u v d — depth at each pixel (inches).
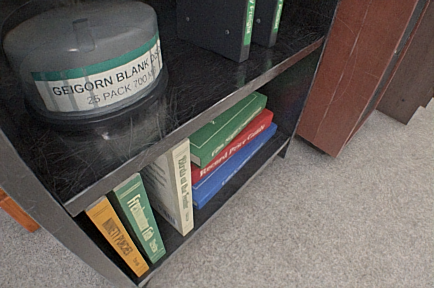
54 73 5.67
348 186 19.40
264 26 10.85
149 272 11.85
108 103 6.82
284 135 19.60
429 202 18.12
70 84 5.99
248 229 16.63
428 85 21.77
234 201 18.23
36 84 5.92
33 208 4.34
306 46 11.91
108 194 8.30
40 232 15.47
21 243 14.70
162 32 12.41
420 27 19.64
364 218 17.24
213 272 14.46
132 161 6.28
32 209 4.33
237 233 16.40
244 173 16.74
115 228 7.79
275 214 17.51
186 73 9.38
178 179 9.40
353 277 14.10
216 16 9.54
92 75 6.05
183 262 14.85
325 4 12.29
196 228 13.77
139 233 9.25
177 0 10.47
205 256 15.19
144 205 8.47
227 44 9.98
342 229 16.63
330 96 17.67
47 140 6.58
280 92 17.84
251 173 16.76
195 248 15.55
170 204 11.63
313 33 13.42
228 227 16.71
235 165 16.13
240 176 16.55
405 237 15.94
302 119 20.79
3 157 3.41
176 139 7.32
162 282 13.88
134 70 6.84
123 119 7.28
